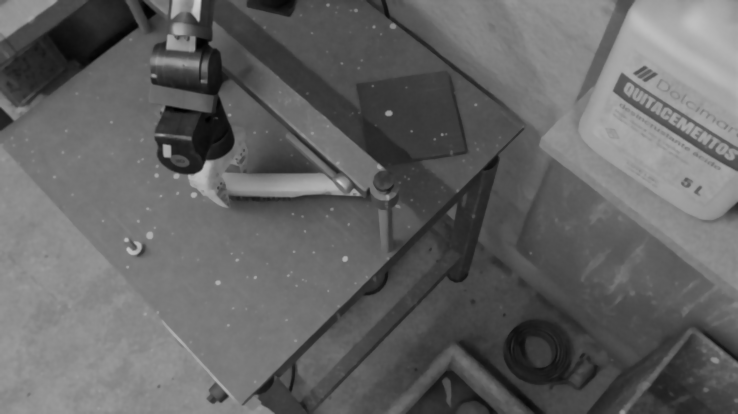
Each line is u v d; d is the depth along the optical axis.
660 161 0.770
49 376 1.769
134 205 1.127
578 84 1.099
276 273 1.080
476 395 1.722
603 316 1.625
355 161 0.911
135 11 1.202
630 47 0.680
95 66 1.231
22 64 1.745
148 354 1.787
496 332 1.795
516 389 1.739
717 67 0.634
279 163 1.152
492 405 1.688
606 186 0.832
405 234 1.101
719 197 0.756
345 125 1.178
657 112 0.715
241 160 1.091
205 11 0.879
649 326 1.489
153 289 1.073
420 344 1.786
